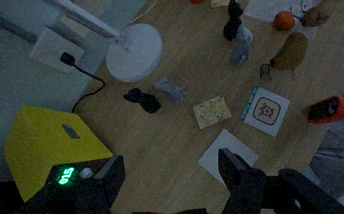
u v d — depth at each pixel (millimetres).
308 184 59
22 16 259
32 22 284
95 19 317
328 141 901
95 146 380
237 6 286
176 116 391
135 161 400
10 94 315
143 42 438
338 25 302
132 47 438
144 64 423
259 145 320
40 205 54
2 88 292
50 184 69
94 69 509
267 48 354
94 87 496
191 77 399
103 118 459
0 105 302
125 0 453
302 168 281
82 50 397
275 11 363
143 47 434
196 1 422
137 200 376
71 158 282
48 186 67
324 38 311
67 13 262
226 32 362
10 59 281
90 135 413
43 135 278
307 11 304
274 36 354
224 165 106
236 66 370
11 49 273
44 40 300
